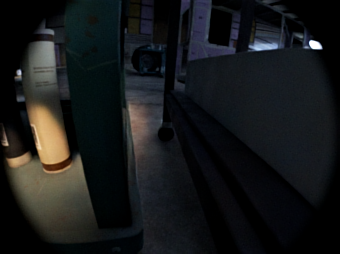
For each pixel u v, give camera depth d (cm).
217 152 14.7
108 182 10.7
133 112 100.7
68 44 6.8
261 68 13.8
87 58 7.3
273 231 7.1
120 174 10.7
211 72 26.3
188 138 20.3
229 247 8.4
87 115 8.5
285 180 11.0
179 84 316.5
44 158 21.3
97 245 11.4
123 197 11.7
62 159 22.9
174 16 45.7
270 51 12.4
